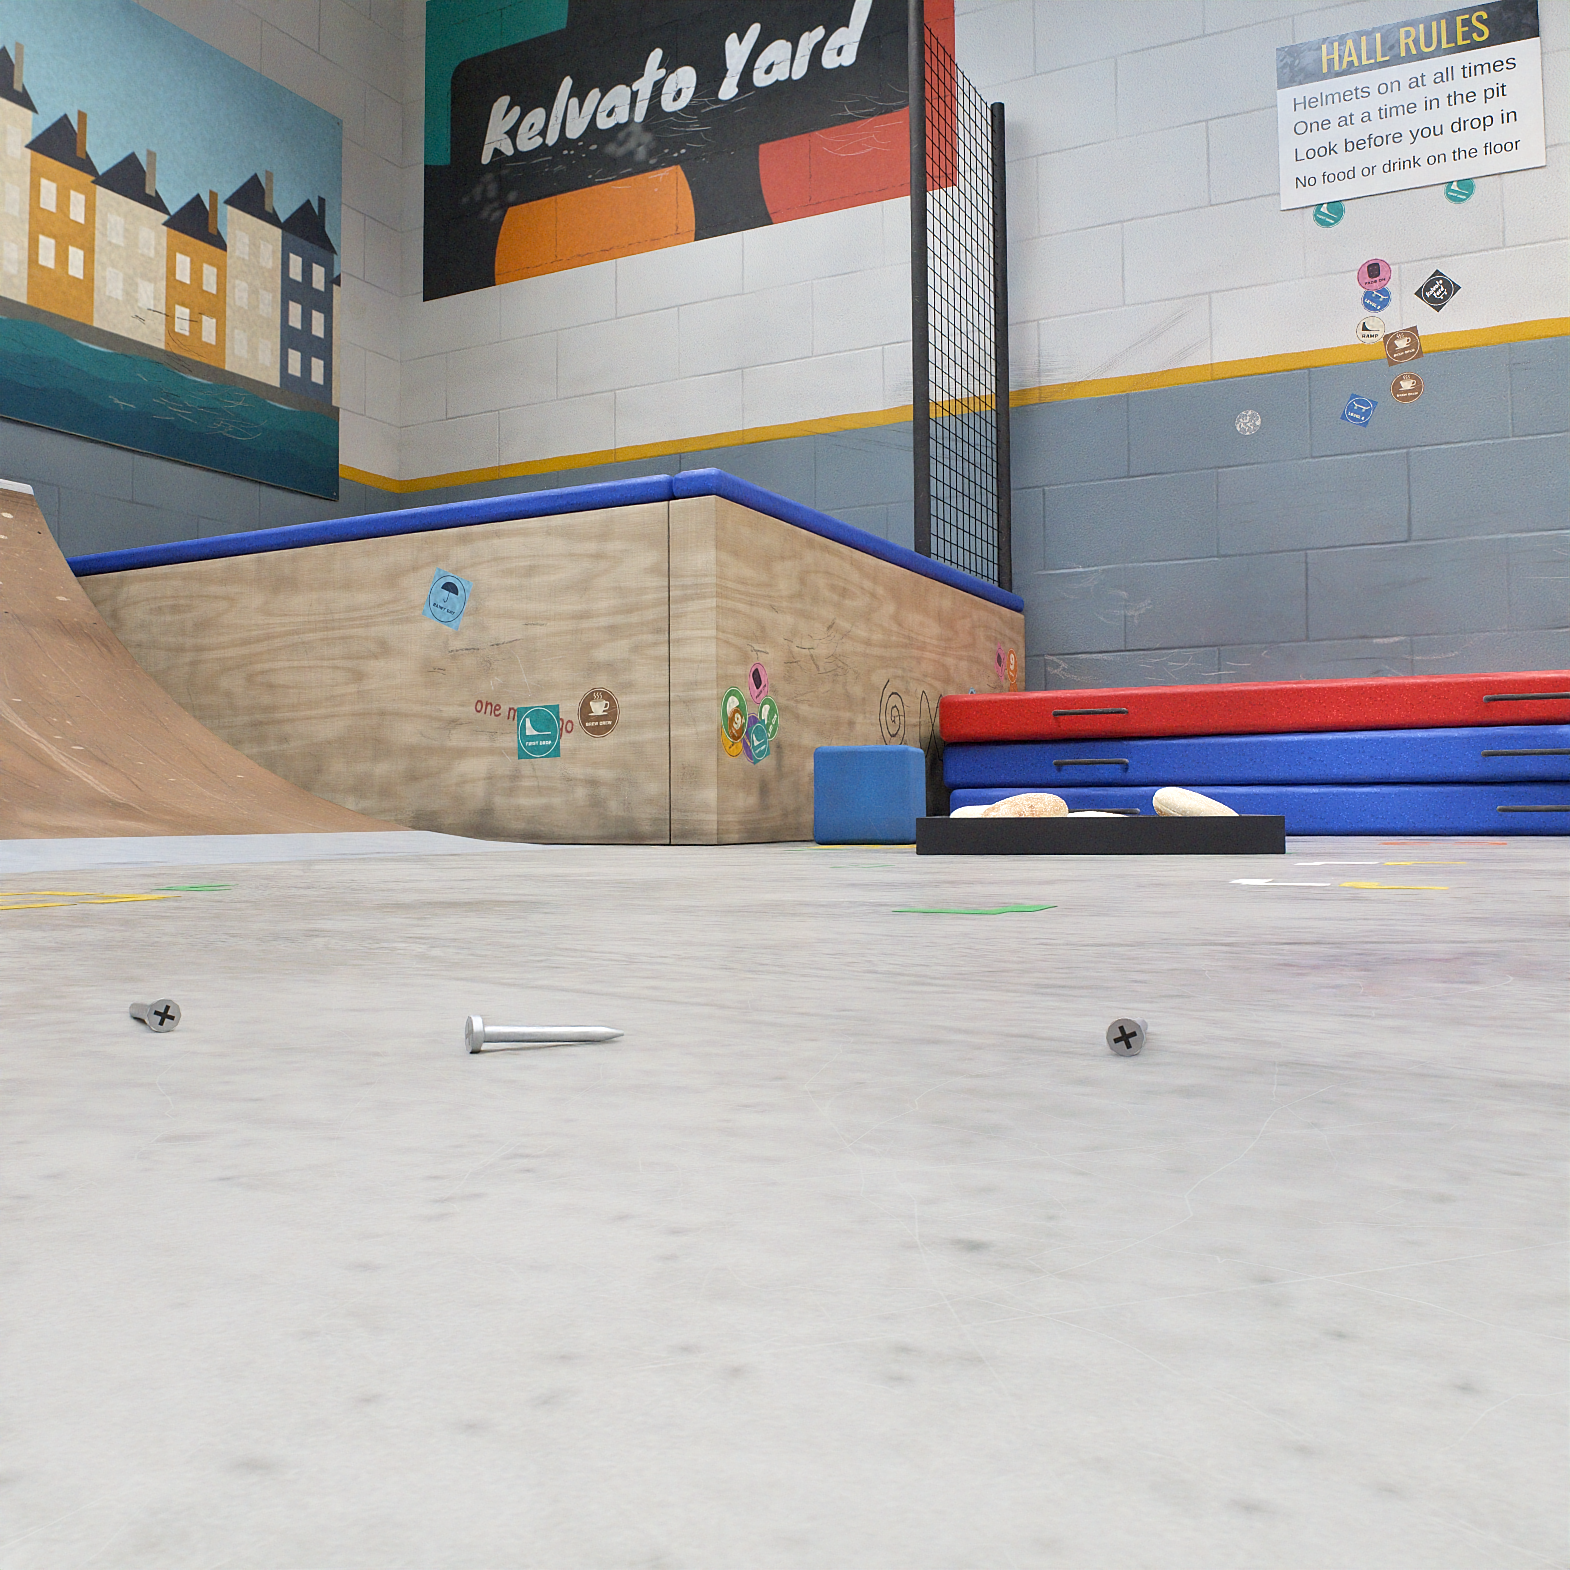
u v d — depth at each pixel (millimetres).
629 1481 119
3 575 2736
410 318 4806
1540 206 3248
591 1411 133
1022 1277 171
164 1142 242
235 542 2828
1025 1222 194
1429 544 3354
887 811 2276
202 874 1329
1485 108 3297
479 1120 260
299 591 2746
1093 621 3725
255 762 2794
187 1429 128
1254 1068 306
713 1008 408
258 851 1895
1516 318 3271
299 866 1521
